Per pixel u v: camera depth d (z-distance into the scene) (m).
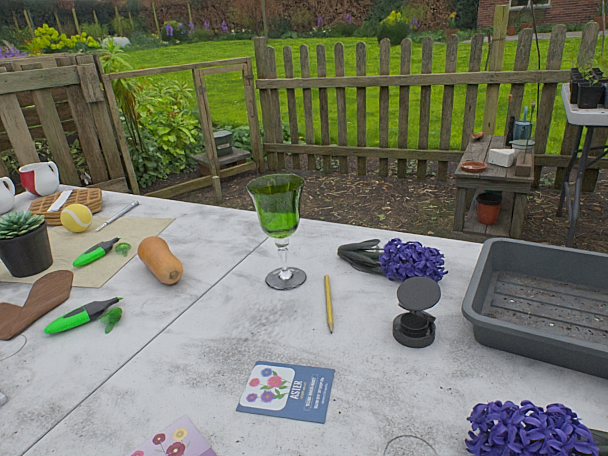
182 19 22.213
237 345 0.600
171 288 0.749
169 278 0.740
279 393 0.513
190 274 0.787
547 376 0.504
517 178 1.843
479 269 0.623
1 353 0.628
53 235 0.998
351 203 2.879
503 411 0.399
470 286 0.587
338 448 0.443
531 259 0.681
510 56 9.570
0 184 1.148
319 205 2.895
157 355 0.595
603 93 1.700
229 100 6.883
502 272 0.704
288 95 3.291
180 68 2.935
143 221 1.028
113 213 1.096
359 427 0.463
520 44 2.500
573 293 0.634
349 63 10.340
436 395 0.493
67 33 20.700
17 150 2.499
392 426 0.461
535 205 2.603
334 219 2.671
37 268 0.829
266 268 0.783
